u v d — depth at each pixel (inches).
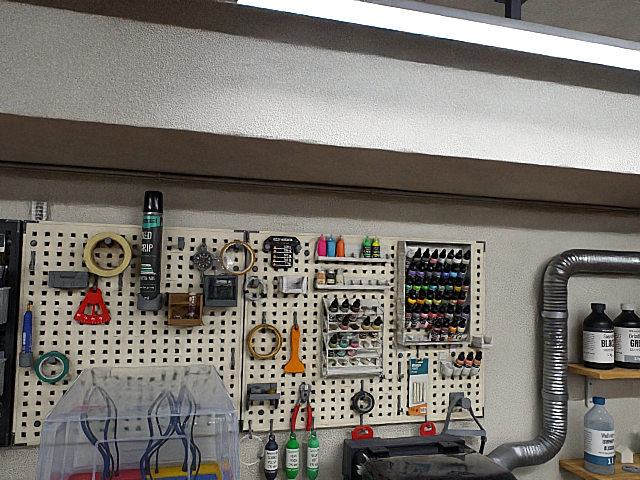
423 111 45.53
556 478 70.03
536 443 65.91
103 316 53.92
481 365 66.62
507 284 69.23
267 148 44.85
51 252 53.31
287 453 58.31
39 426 52.31
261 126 41.43
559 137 49.43
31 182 53.86
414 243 64.60
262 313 59.95
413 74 45.41
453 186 61.62
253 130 41.24
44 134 41.95
